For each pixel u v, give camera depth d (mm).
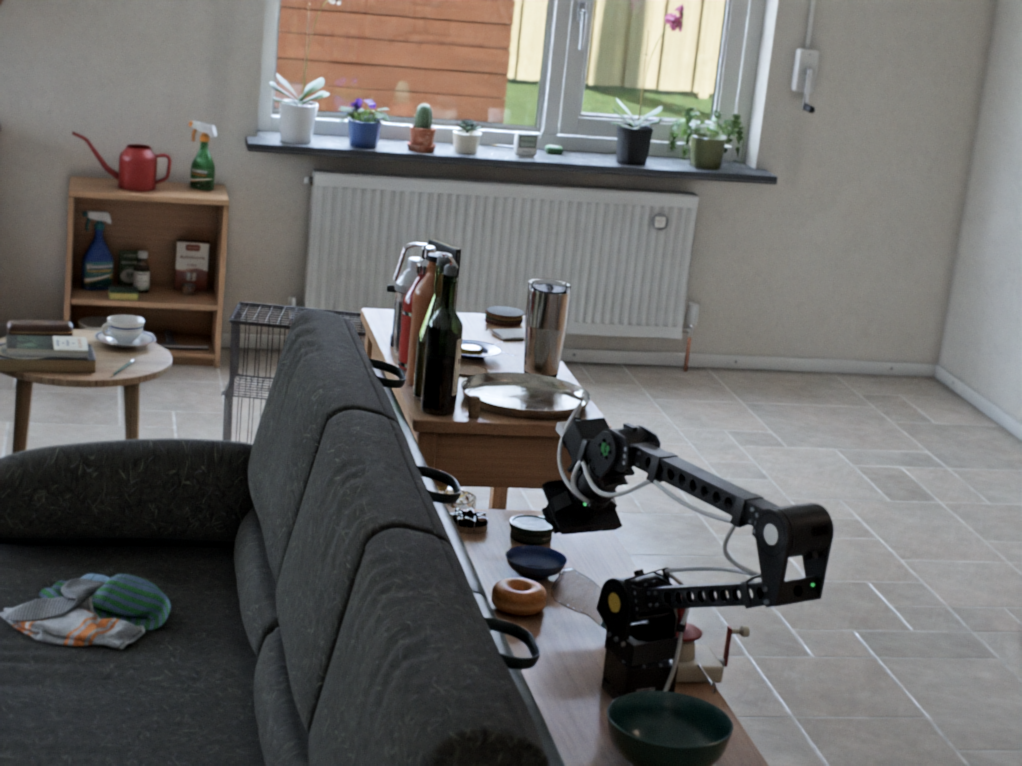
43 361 4709
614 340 7282
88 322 6768
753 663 4778
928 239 7413
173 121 6739
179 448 3979
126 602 3666
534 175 7043
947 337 7497
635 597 2974
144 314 6888
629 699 2870
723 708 3036
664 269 7128
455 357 4050
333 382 3495
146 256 6713
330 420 3332
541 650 3179
